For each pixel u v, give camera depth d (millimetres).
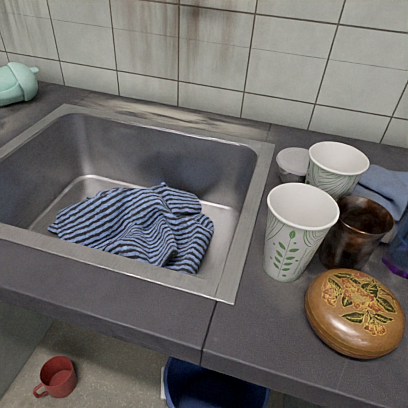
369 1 582
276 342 379
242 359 363
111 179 843
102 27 743
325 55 652
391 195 535
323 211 413
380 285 388
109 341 1242
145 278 431
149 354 1214
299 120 745
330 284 384
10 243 466
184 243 674
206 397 1110
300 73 685
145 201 674
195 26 686
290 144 703
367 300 369
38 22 778
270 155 662
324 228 362
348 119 714
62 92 833
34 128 692
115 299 410
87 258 450
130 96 829
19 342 1105
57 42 796
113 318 391
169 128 721
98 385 1128
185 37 706
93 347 1222
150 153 765
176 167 768
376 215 435
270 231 402
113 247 608
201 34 693
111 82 820
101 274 436
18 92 720
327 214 406
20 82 732
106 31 746
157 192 744
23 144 653
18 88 718
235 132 729
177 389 1060
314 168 465
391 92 659
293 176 563
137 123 731
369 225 448
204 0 653
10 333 1051
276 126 759
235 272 445
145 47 743
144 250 631
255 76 714
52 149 736
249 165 698
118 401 1095
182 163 757
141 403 1094
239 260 461
